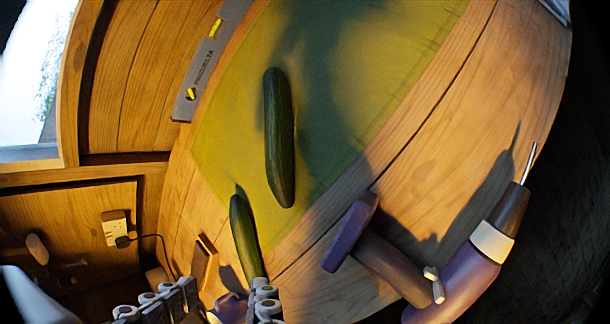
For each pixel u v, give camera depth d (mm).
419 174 184
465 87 150
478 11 118
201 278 377
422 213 183
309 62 236
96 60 175
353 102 213
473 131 150
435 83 167
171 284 89
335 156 228
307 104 242
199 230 398
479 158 149
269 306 77
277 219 276
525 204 92
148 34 239
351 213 163
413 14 164
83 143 237
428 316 130
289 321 286
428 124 175
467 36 136
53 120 589
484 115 142
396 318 981
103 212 330
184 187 419
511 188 108
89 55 154
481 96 141
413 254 187
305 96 242
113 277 467
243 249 271
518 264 569
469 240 140
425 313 134
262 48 274
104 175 302
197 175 381
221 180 336
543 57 77
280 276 284
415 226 187
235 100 307
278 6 256
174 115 338
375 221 209
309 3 229
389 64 188
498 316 573
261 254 299
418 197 185
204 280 386
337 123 224
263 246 295
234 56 308
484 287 101
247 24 293
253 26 284
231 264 347
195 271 387
